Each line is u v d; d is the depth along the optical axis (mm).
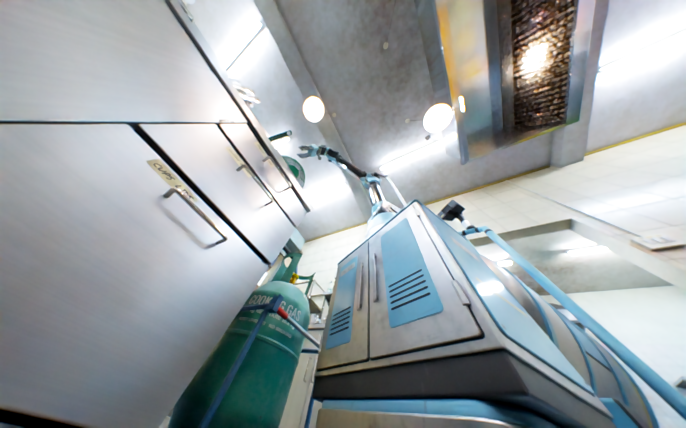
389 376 218
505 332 162
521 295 324
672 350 2232
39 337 174
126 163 279
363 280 398
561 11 1055
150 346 236
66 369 181
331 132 2700
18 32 228
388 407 199
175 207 318
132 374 216
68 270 201
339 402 261
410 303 248
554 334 282
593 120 2144
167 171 327
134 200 272
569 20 1062
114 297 223
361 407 226
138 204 275
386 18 2016
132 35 355
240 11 2238
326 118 2602
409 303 250
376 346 255
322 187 3464
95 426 184
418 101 2387
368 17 2040
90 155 247
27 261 182
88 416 183
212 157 424
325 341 379
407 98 2393
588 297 2985
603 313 2759
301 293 678
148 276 257
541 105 1343
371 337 273
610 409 226
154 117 339
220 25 2358
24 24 235
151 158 311
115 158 269
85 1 304
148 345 235
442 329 192
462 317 183
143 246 263
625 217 1509
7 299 167
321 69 2405
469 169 2738
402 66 2220
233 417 359
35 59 233
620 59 1838
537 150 2426
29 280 180
